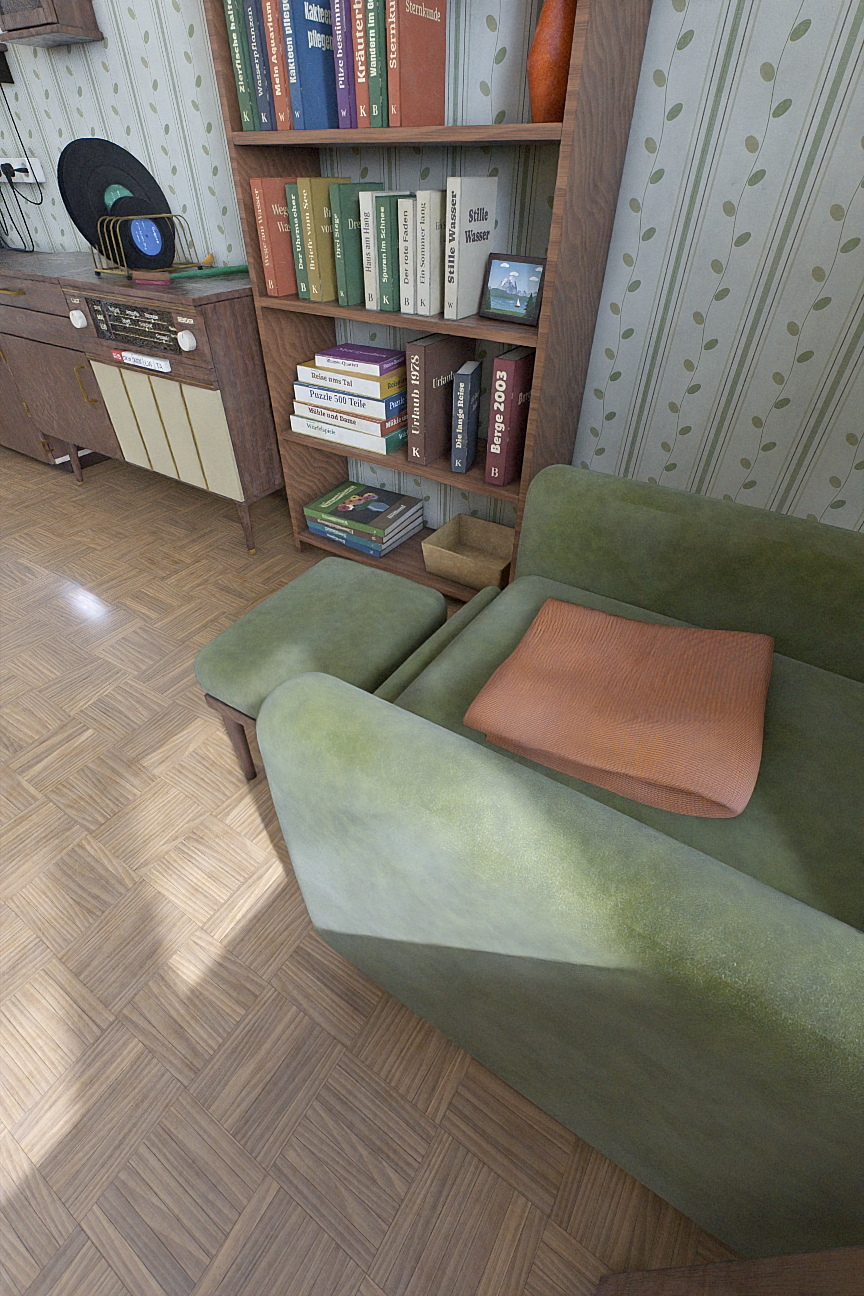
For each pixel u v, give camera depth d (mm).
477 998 554
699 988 348
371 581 1104
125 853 1054
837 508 1206
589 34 825
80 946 929
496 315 1188
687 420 1271
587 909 377
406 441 1539
